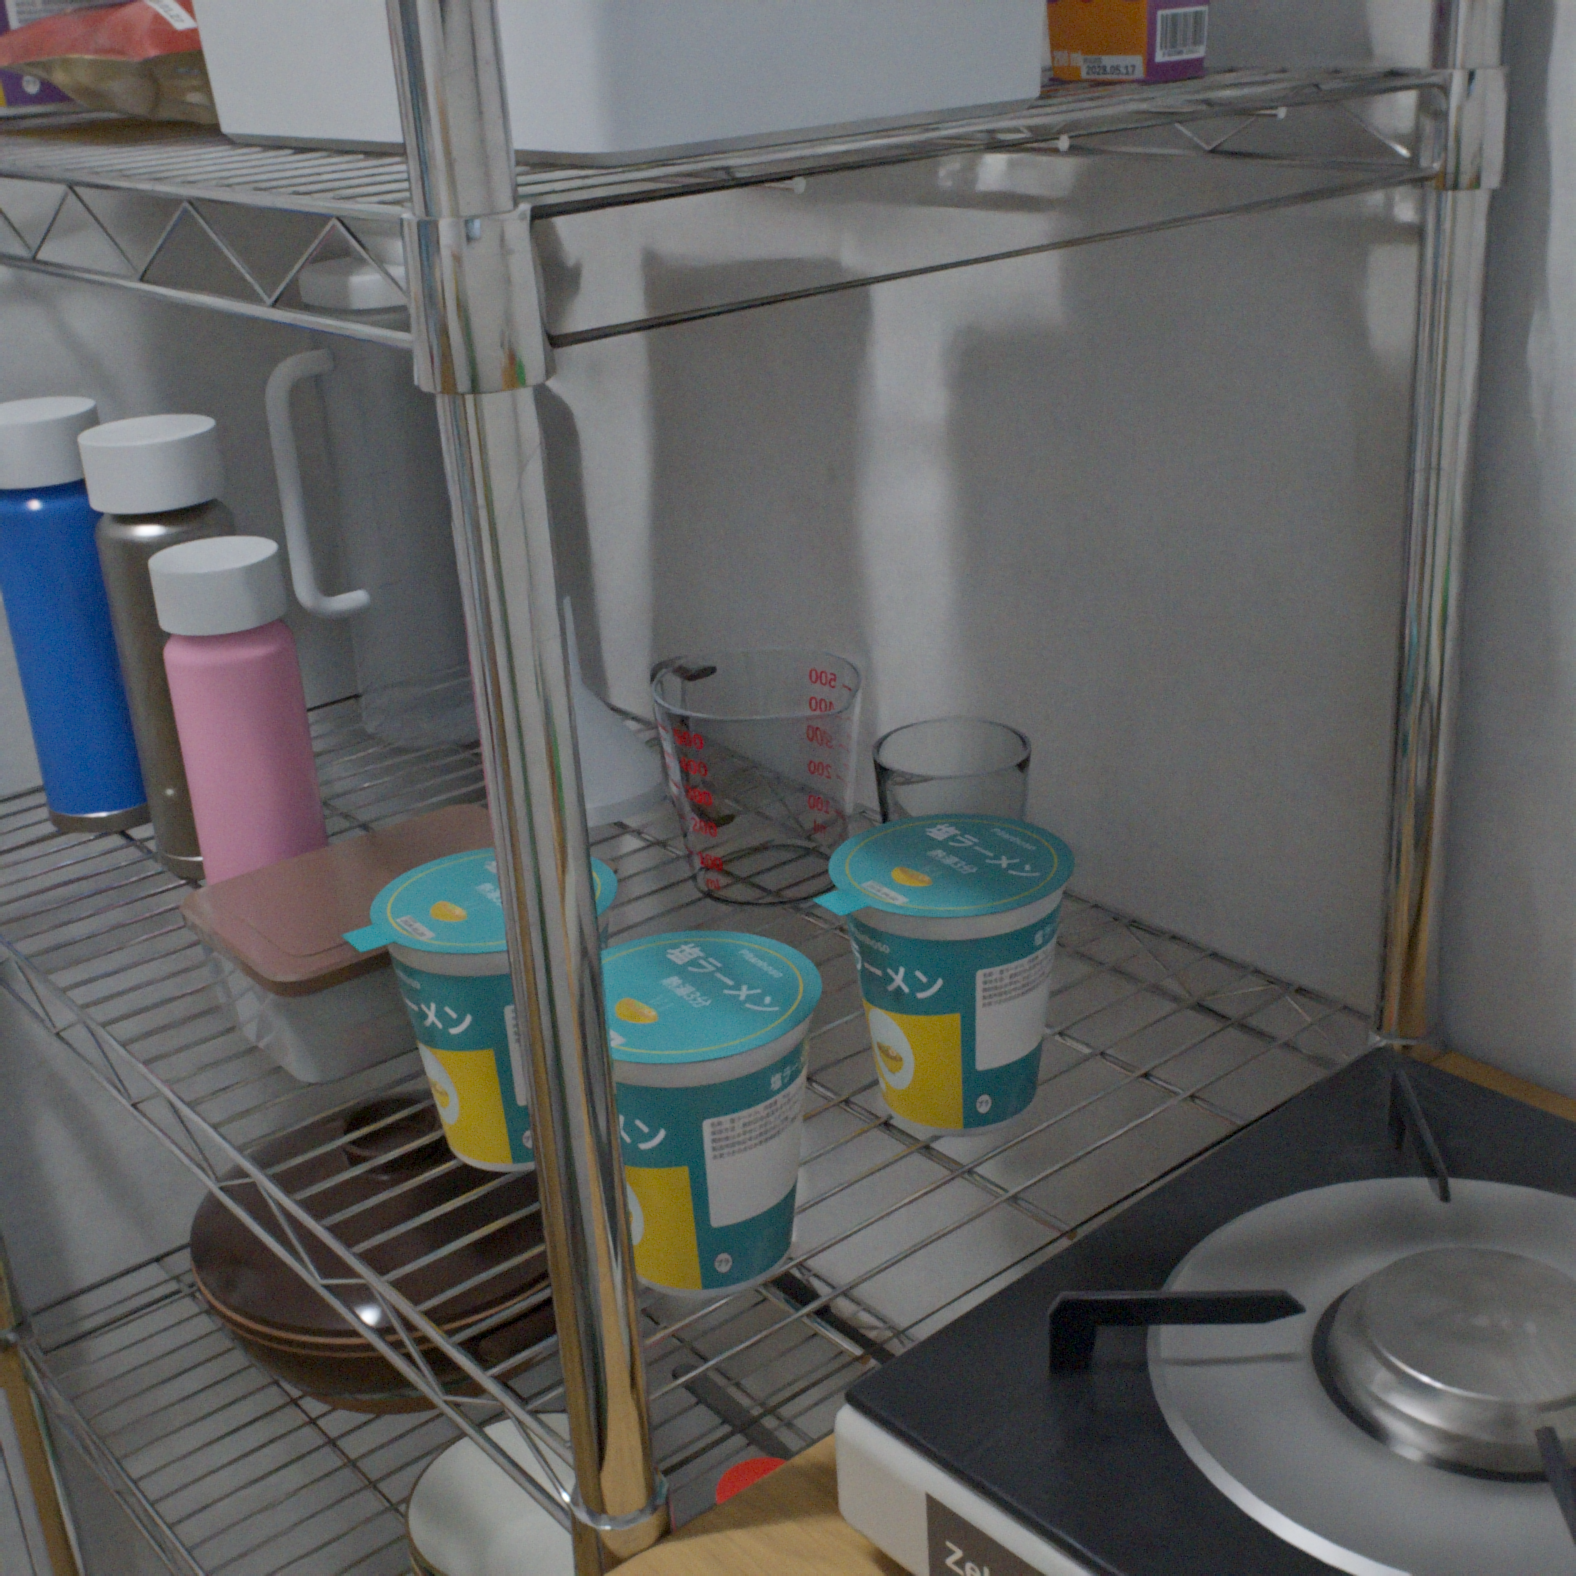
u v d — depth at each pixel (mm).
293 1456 1480
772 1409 652
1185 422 872
